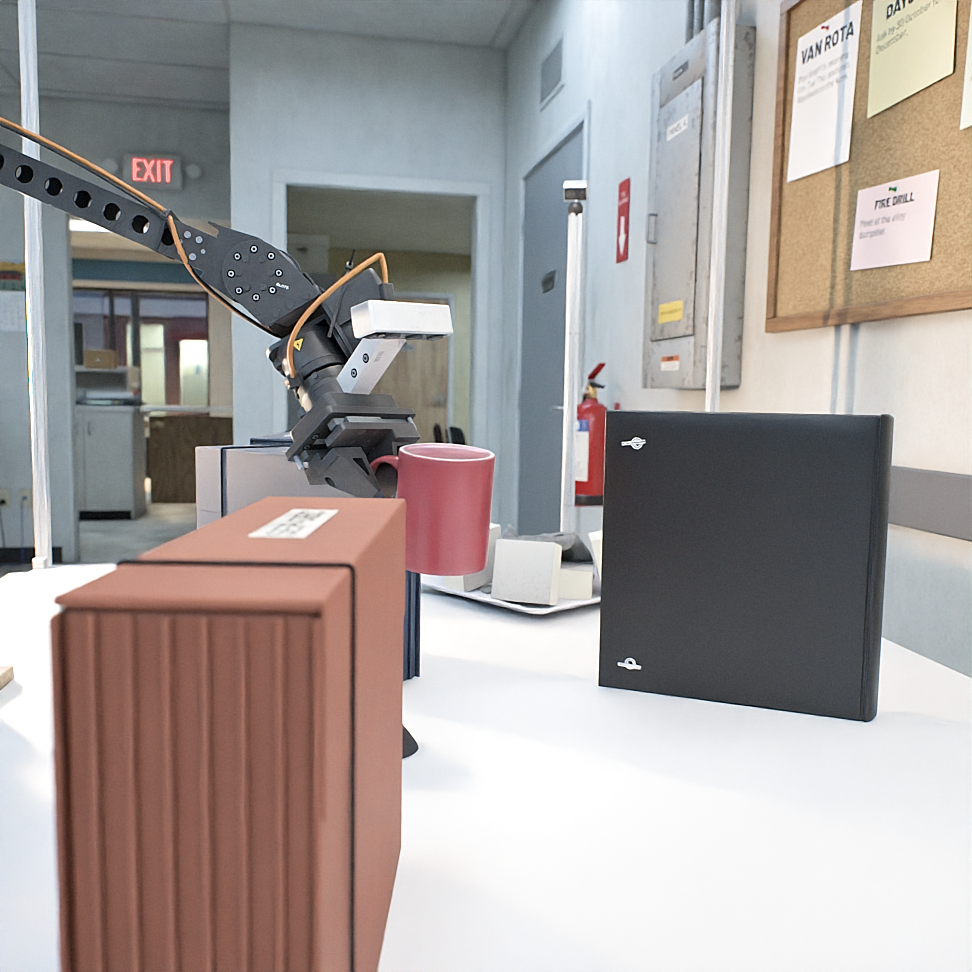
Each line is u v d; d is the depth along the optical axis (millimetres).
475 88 4471
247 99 4263
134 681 300
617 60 2945
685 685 936
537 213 3941
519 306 4225
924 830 659
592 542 1367
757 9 2049
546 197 3797
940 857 620
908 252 1516
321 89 4326
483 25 4201
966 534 1386
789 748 809
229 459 1047
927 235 1471
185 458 7774
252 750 305
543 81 3800
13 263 5394
